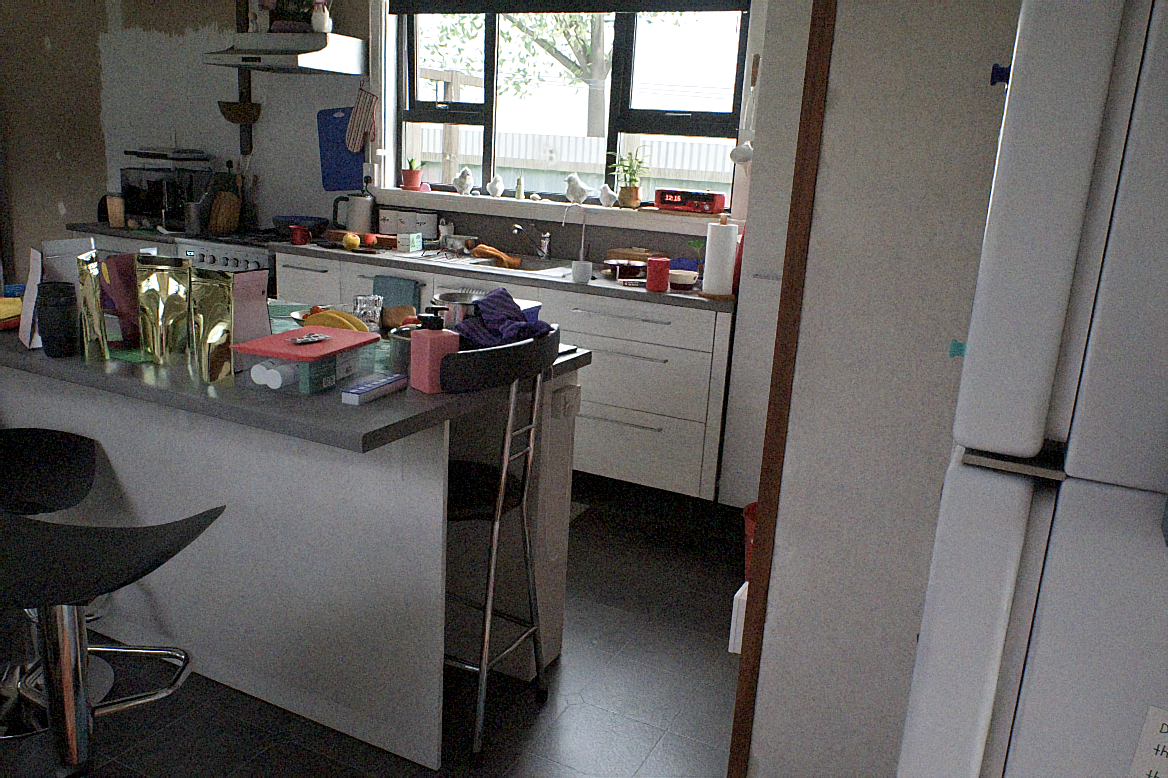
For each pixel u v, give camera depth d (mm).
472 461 2404
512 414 2091
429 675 2133
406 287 3926
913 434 1439
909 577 1485
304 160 4885
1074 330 653
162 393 1918
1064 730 697
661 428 3567
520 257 4270
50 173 5814
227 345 1937
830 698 1587
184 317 2093
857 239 1421
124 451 2471
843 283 1443
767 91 3191
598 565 3323
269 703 2407
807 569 1560
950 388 1402
